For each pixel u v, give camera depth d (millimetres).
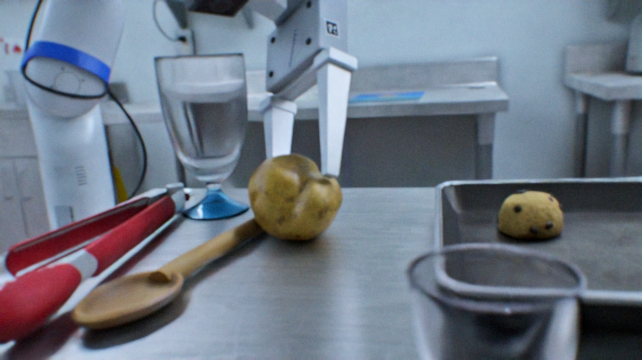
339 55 468
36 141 887
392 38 2481
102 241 402
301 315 327
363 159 2630
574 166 2359
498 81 2426
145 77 2780
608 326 290
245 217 536
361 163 2636
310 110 1904
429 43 2453
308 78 509
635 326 287
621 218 466
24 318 308
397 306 331
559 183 498
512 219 428
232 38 2640
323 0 495
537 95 2406
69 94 792
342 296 349
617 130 1762
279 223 434
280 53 530
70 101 801
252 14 2593
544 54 2366
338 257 415
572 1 2305
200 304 350
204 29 2660
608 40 2308
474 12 2388
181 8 2629
